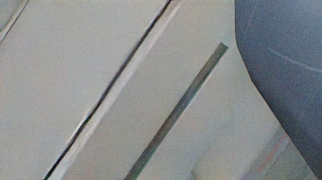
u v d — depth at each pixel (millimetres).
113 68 824
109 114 829
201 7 842
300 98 82
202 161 1388
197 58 902
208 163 1384
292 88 83
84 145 829
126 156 913
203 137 1045
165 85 883
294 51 82
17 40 863
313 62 80
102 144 855
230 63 975
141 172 971
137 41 818
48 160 837
